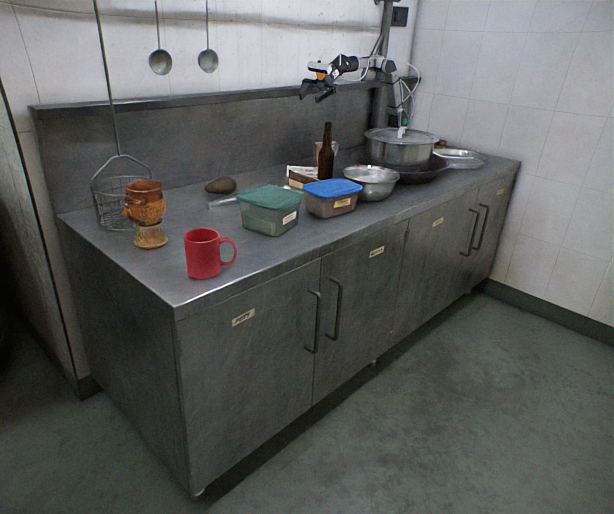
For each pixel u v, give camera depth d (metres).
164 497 1.386
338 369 1.605
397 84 1.989
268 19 1.700
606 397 1.853
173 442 1.235
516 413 1.747
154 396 1.233
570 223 2.109
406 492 1.433
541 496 1.451
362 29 2.077
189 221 1.364
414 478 1.478
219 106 1.632
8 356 1.916
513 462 1.551
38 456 1.502
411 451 1.570
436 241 1.814
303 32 1.839
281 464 1.502
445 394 1.818
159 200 1.148
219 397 1.187
